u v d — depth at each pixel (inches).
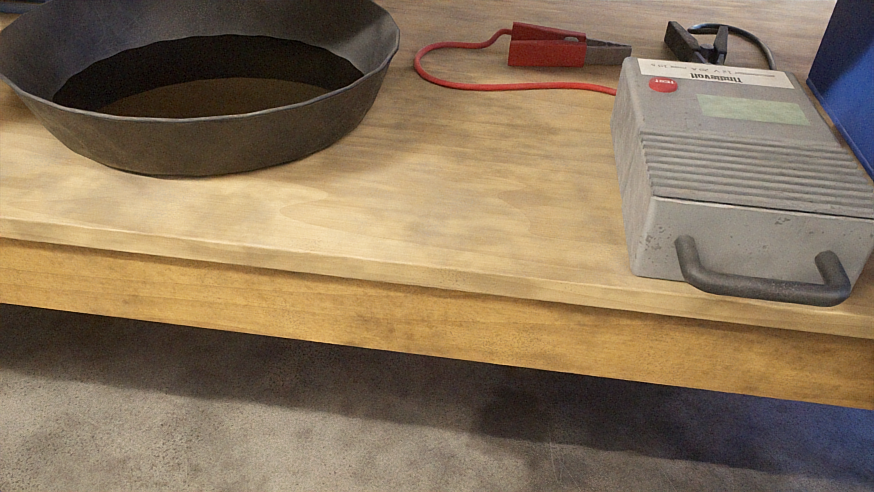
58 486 25.77
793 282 15.25
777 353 18.05
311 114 19.26
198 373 30.29
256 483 26.25
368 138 22.11
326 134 20.54
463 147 21.94
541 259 17.72
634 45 29.21
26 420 27.98
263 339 32.04
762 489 27.06
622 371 19.09
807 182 16.51
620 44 27.12
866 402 18.68
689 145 17.81
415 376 30.72
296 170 20.45
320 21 26.64
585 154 21.96
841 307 16.81
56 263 19.26
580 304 17.48
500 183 20.41
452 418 29.03
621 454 28.02
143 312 19.99
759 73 21.33
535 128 23.14
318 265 17.75
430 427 28.62
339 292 18.63
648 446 28.39
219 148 18.78
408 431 28.42
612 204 19.83
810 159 17.36
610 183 20.69
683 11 32.78
